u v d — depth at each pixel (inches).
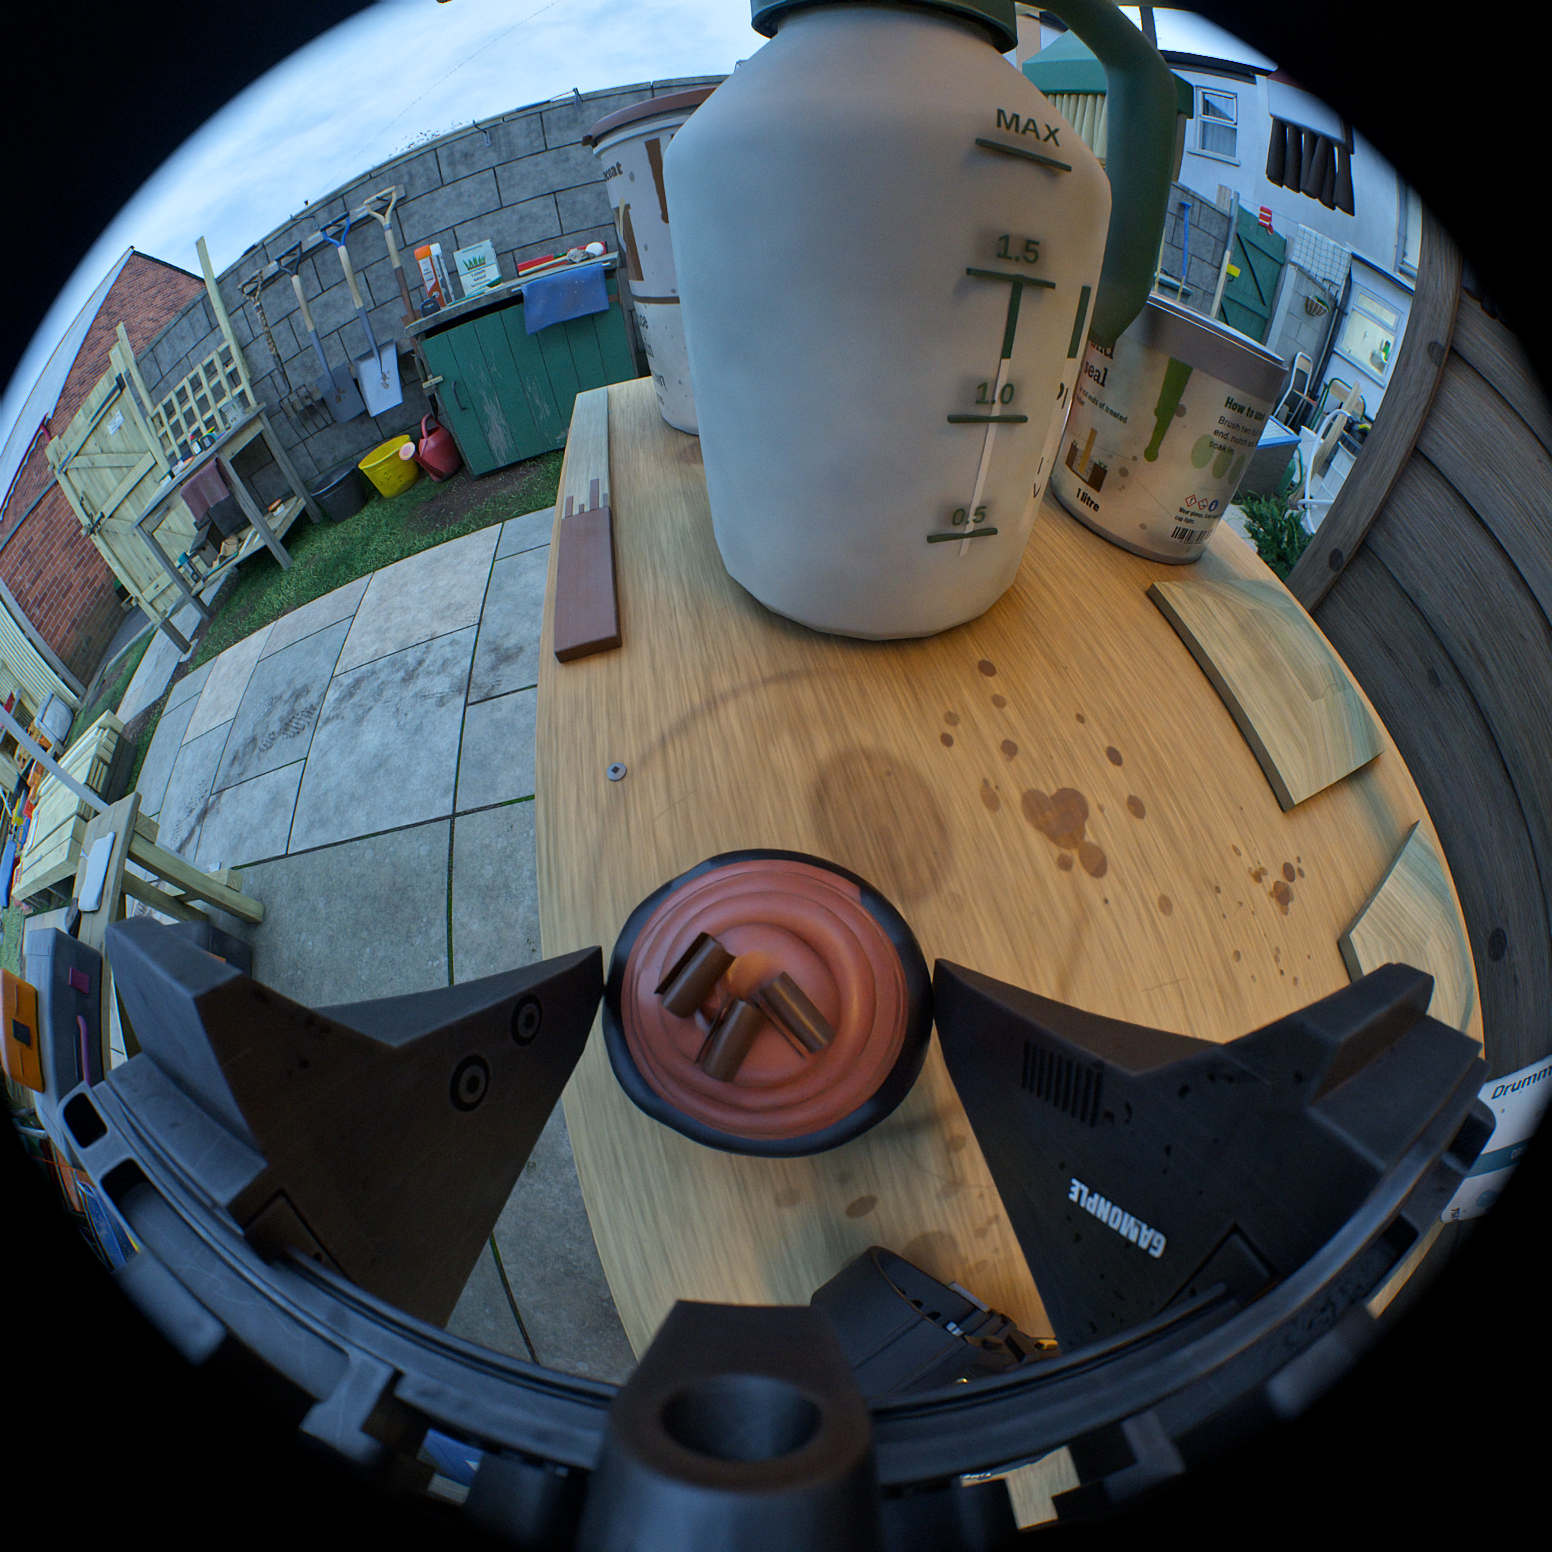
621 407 13.09
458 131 25.21
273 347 41.38
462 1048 1.99
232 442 44.77
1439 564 6.10
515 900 34.03
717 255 3.38
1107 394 6.76
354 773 40.59
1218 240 50.24
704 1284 3.27
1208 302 67.76
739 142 2.23
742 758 6.44
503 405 60.38
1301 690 5.66
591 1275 19.99
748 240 3.10
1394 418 5.53
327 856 35.95
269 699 47.67
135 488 42.33
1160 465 6.79
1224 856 5.26
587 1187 3.84
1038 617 7.57
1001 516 5.44
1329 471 47.06
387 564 59.78
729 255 3.30
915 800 6.03
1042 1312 2.70
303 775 40.97
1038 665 7.04
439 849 36.28
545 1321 17.36
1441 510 5.24
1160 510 7.44
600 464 10.42
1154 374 5.67
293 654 51.79
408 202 35.09
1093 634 7.36
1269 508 42.39
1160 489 7.13
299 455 63.86
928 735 6.49
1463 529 4.51
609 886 5.63
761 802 6.11
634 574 8.48
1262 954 4.49
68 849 23.61
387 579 57.51
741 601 7.94
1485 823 5.21
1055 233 2.53
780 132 2.06
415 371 62.85
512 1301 18.03
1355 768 5.36
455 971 31.10
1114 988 4.64
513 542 57.88
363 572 58.93
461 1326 15.71
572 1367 15.16
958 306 3.20
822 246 2.92
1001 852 5.61
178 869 23.01
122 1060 18.80
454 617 51.11
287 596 60.71
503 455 67.27
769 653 7.33
